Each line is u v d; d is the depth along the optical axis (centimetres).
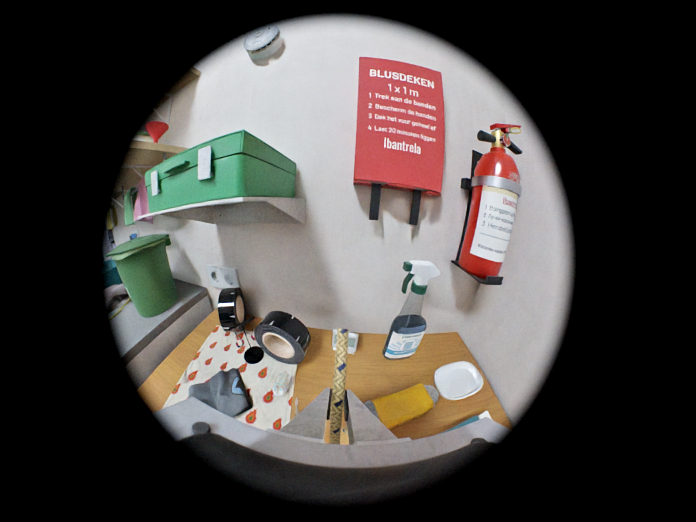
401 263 37.9
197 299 42.6
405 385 28.5
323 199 34.2
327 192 33.5
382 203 33.3
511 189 17.0
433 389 21.7
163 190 14.6
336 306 44.2
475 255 25.5
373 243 36.8
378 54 19.1
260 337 31.2
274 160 20.9
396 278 39.5
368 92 20.5
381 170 26.3
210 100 24.2
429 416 20.6
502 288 28.4
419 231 34.6
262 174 18.4
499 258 22.2
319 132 28.6
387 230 35.4
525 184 19.4
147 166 24.1
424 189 27.2
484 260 23.9
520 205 22.1
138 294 22.8
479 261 24.8
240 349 34.4
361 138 24.4
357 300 42.8
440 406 22.1
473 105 20.5
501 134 16.3
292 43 18.2
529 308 18.9
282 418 20.9
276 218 36.3
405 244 36.1
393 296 41.4
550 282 14.3
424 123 21.6
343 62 20.9
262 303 46.8
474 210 24.9
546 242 15.6
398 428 19.6
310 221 36.2
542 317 15.0
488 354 28.4
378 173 26.6
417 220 30.6
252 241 39.3
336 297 43.1
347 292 42.2
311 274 41.2
